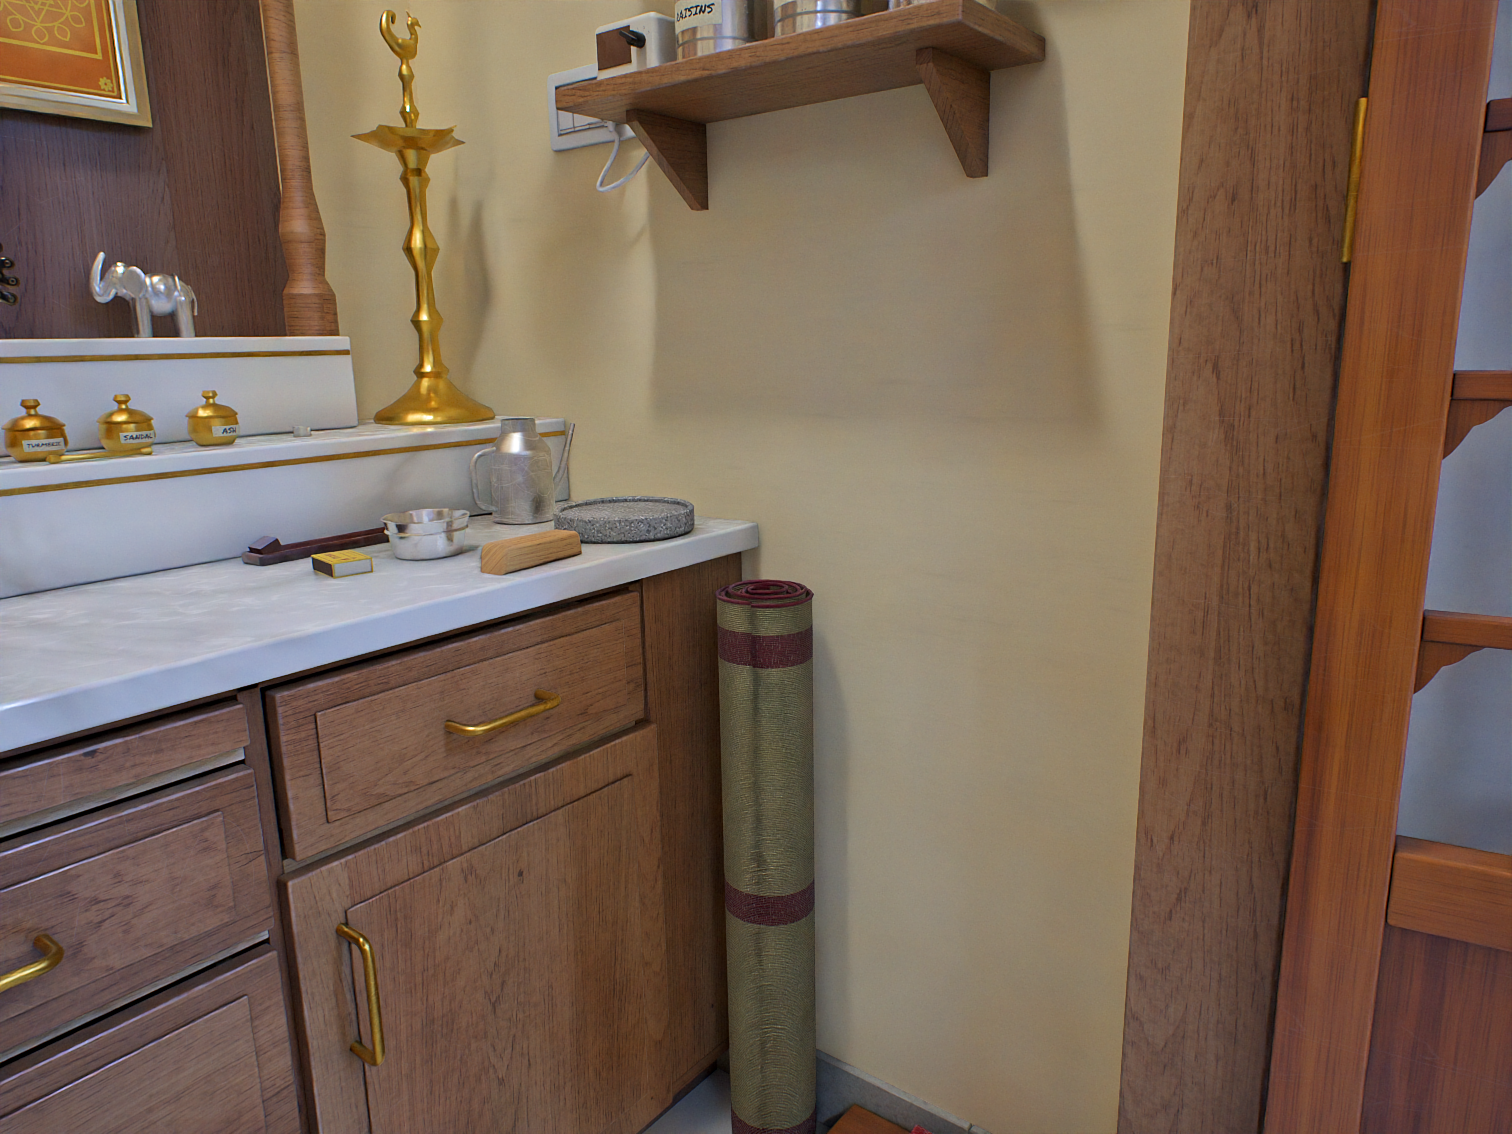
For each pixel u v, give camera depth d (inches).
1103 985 40.90
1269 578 26.56
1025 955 42.85
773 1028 46.46
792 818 44.52
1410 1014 25.76
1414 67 21.75
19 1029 26.17
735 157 44.47
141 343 42.22
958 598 41.73
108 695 26.39
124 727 29.69
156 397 42.91
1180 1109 30.77
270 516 42.10
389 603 33.54
